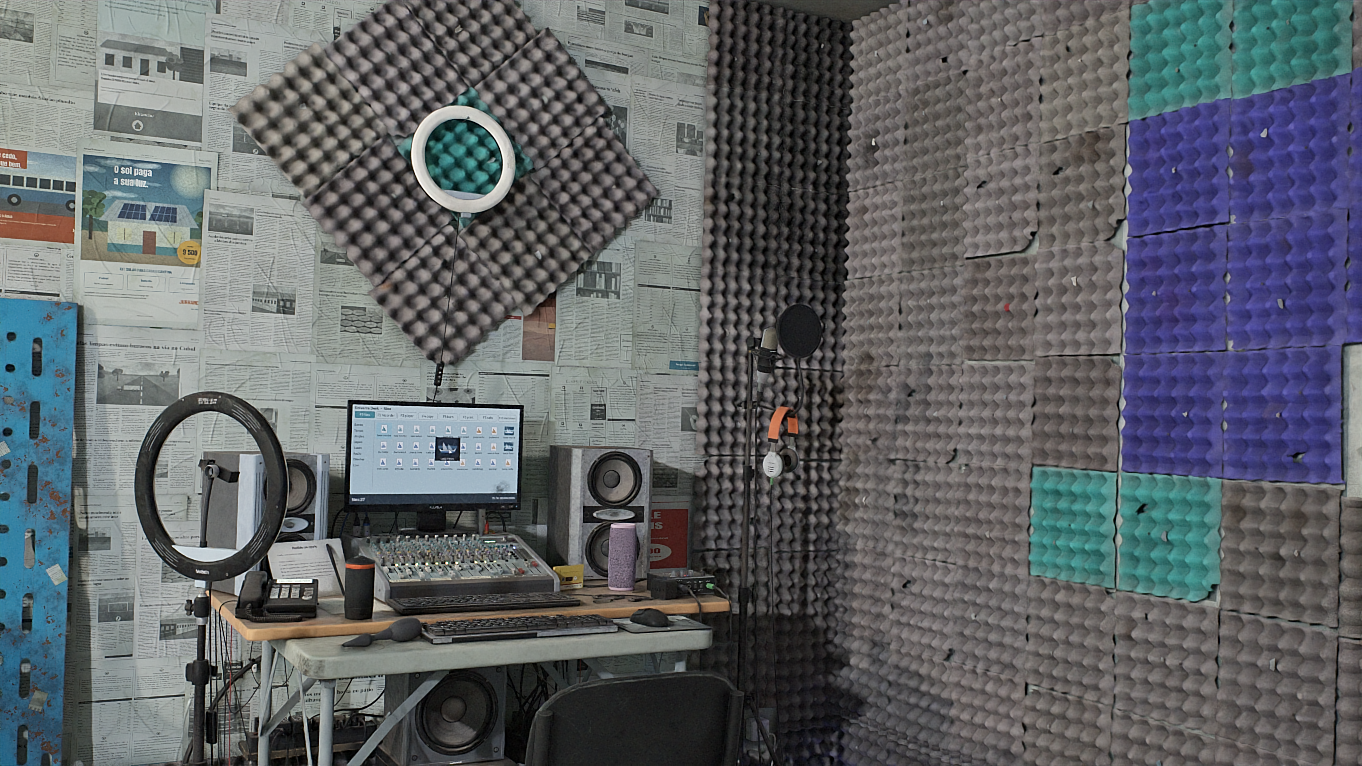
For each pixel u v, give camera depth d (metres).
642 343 3.828
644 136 3.831
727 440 3.944
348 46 3.347
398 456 3.291
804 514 4.127
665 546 3.869
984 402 3.587
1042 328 3.380
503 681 3.126
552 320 3.679
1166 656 2.992
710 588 3.206
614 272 3.779
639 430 3.822
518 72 3.587
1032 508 3.407
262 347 3.264
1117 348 3.155
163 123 3.142
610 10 3.773
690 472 3.914
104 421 3.073
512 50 3.578
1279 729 2.707
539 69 3.647
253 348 3.253
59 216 3.025
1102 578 3.188
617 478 3.467
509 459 3.449
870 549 3.998
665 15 3.870
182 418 2.310
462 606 2.831
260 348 3.261
